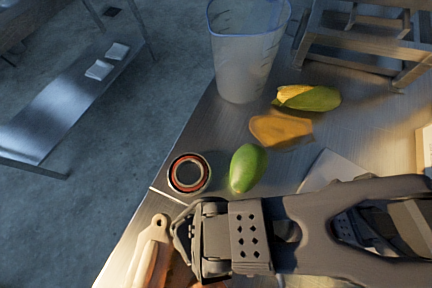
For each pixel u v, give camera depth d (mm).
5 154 1198
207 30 2004
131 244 322
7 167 1402
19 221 1214
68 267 1075
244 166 307
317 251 112
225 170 372
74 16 2308
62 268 1075
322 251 111
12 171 1383
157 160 1345
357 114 410
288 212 128
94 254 1095
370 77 455
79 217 1198
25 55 2011
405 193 105
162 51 1894
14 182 1342
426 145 346
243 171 306
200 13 2161
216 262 132
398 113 404
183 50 1879
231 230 133
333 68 476
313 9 437
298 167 365
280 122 413
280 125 410
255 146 324
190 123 429
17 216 1229
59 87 1446
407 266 95
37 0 837
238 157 319
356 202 113
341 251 107
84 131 1506
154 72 1762
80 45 2035
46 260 1100
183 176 373
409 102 415
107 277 303
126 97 1642
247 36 269
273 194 345
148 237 279
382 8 572
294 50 486
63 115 1315
